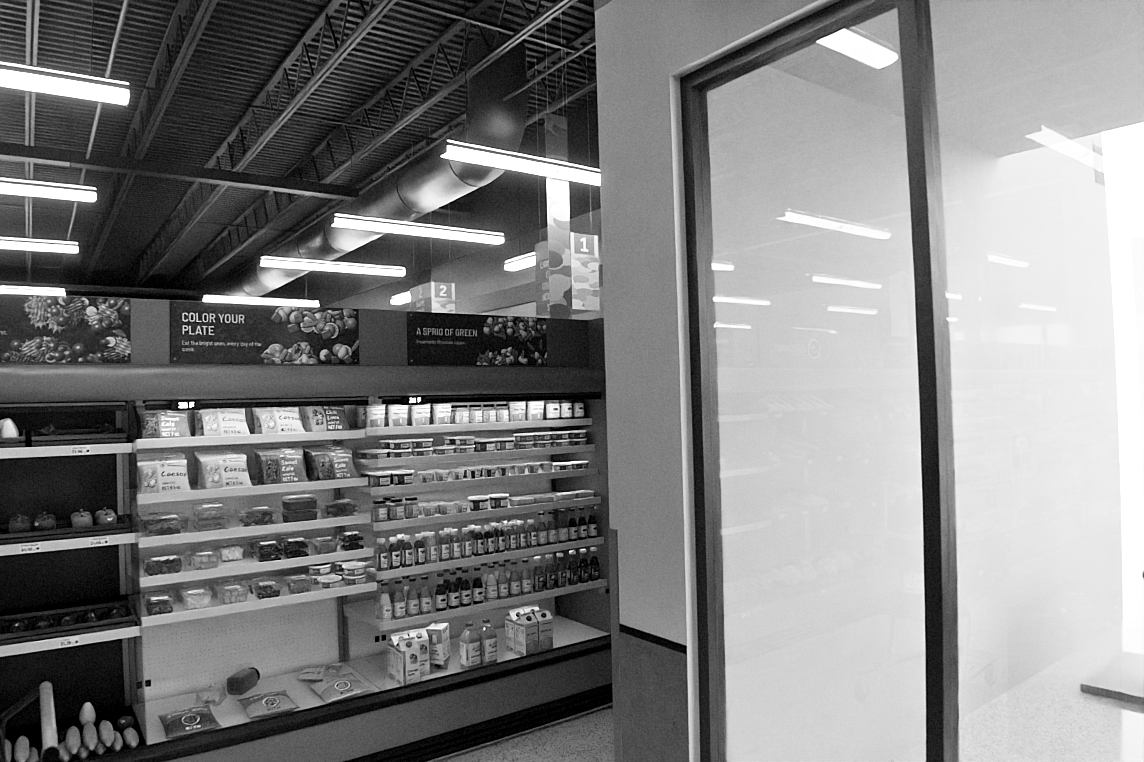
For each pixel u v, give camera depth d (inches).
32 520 136.31
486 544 171.02
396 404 163.20
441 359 168.98
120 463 145.43
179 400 130.46
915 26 76.49
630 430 110.24
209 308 140.97
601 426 189.75
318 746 134.67
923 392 76.49
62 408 121.31
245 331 144.69
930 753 75.45
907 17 77.17
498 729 155.21
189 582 151.93
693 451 102.83
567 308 311.29
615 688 112.90
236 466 143.72
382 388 149.94
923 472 76.49
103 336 130.34
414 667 154.59
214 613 134.89
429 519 162.47
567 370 176.94
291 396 140.92
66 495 139.80
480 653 164.33
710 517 101.67
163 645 148.46
